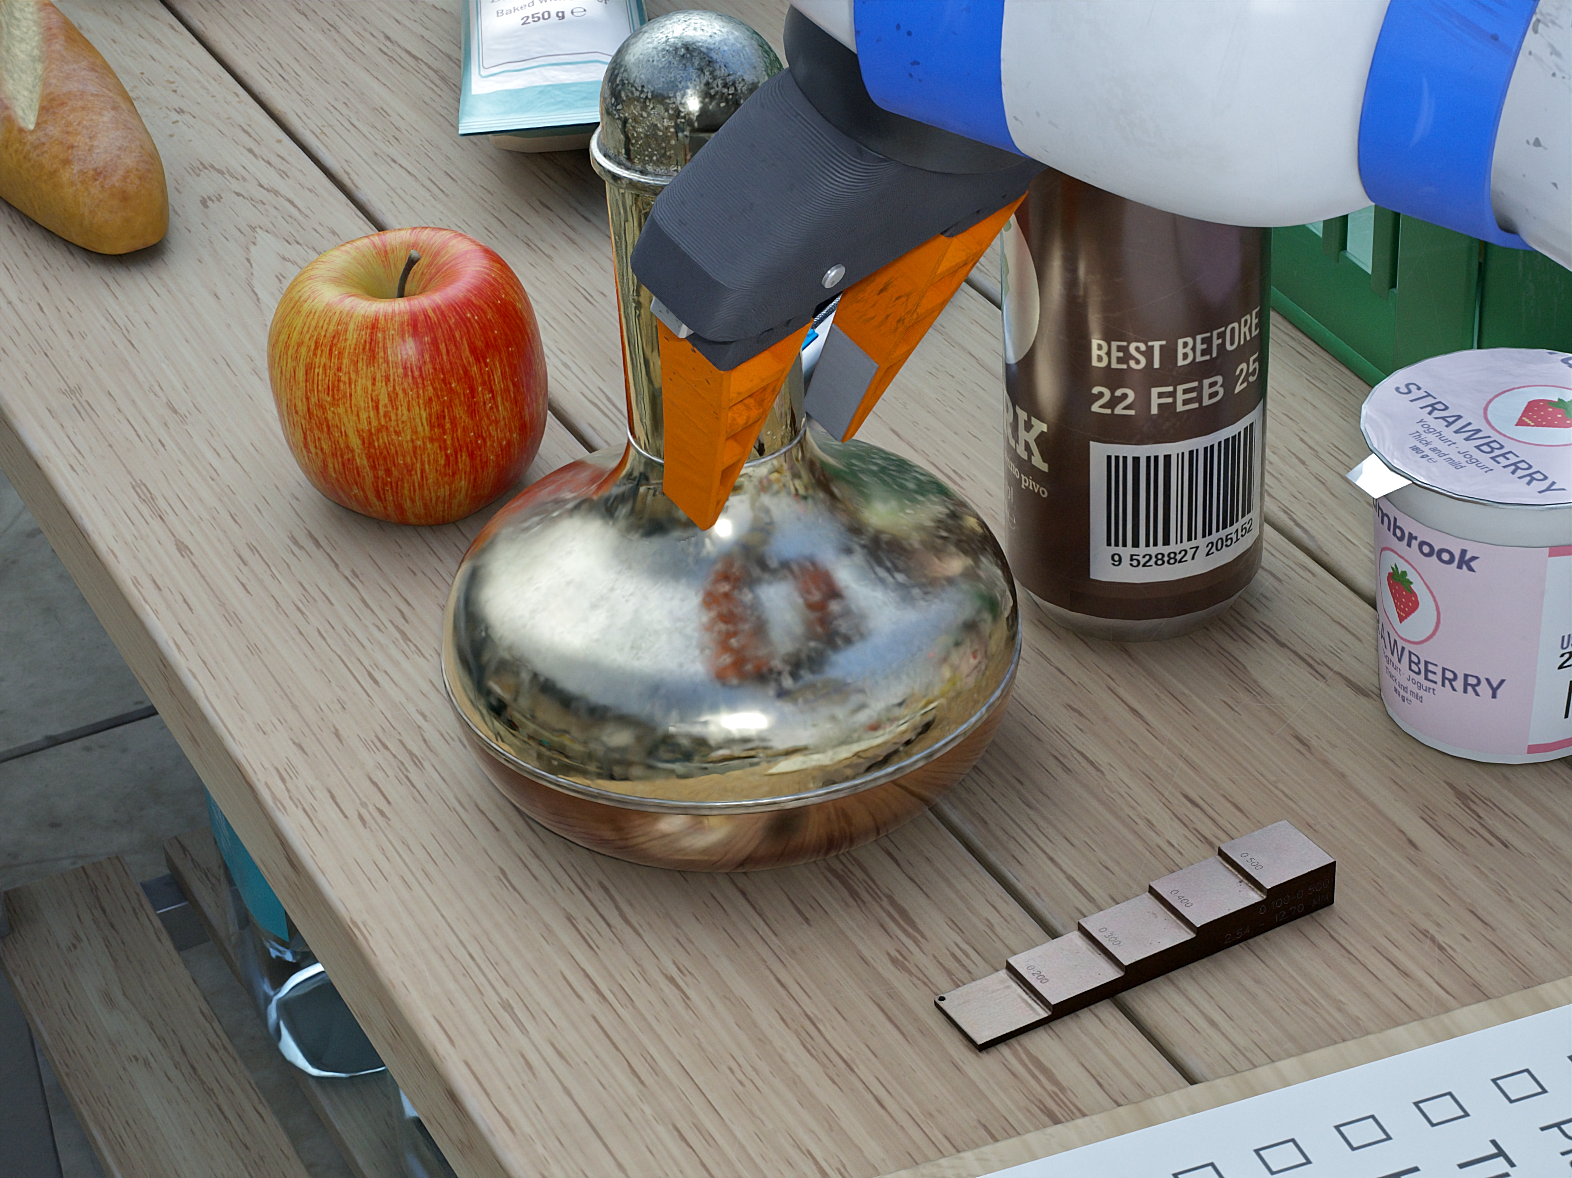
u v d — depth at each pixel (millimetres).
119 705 2399
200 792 2306
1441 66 501
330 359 906
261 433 988
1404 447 799
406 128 1158
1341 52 505
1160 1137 712
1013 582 824
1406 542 802
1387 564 815
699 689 768
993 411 978
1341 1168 702
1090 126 529
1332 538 913
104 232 1074
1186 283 814
